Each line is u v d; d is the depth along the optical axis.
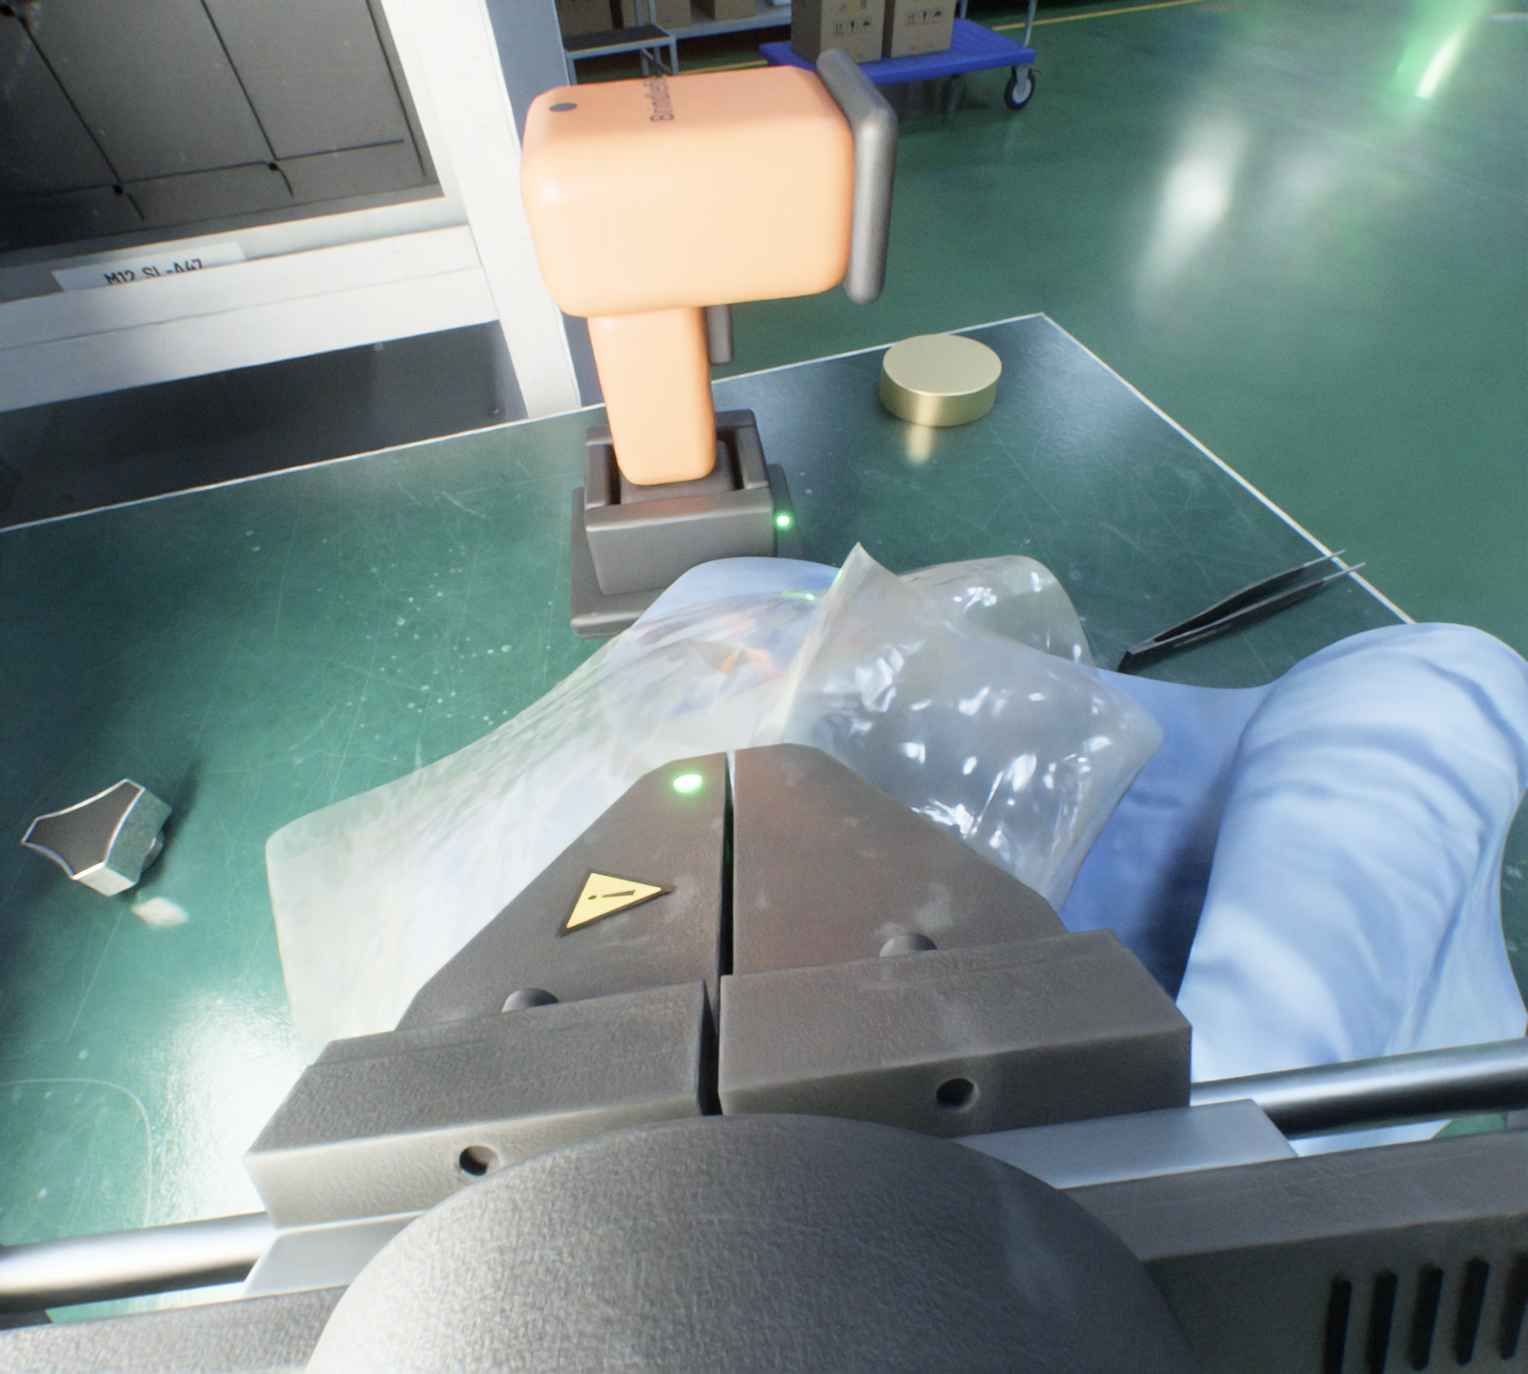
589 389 1.233
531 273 0.418
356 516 0.363
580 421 0.404
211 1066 0.213
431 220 0.414
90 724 0.291
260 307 0.396
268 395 0.564
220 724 0.288
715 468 0.294
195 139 0.378
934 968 0.063
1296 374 1.738
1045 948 0.063
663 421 0.263
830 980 0.063
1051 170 2.556
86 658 0.313
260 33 0.357
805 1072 0.054
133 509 0.374
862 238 0.208
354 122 0.391
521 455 0.388
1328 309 1.912
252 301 0.392
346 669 0.303
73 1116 0.207
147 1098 0.209
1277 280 2.016
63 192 0.375
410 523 0.358
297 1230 0.057
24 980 0.230
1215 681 0.280
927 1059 0.054
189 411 0.555
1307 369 1.749
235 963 0.231
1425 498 1.458
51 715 0.295
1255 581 0.311
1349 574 0.311
